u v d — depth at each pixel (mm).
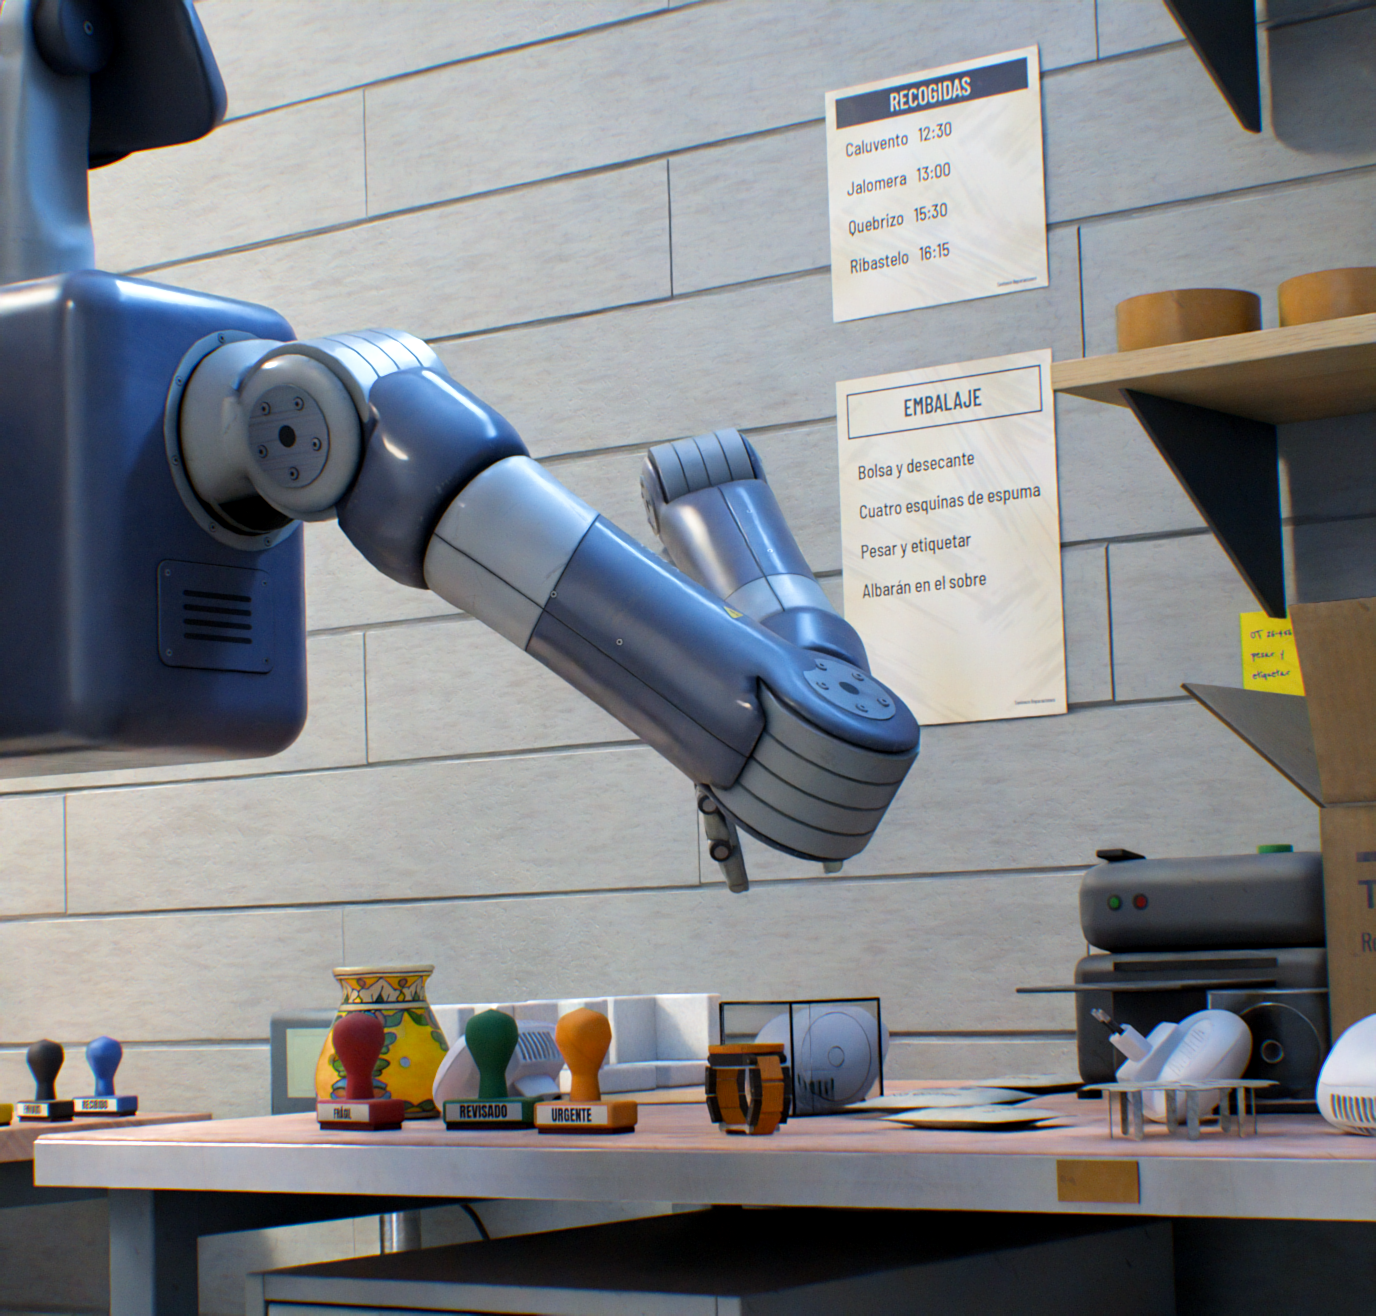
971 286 2660
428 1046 2243
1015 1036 2600
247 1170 2069
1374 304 2232
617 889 2855
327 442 1745
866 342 2722
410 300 3041
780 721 1647
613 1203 2836
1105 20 2599
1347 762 1848
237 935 3133
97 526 1759
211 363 1810
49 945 3294
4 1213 3313
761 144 2802
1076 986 2107
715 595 1712
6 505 1786
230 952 3137
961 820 2641
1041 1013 2584
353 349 1766
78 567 1756
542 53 2958
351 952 3041
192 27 1934
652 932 2826
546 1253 2287
